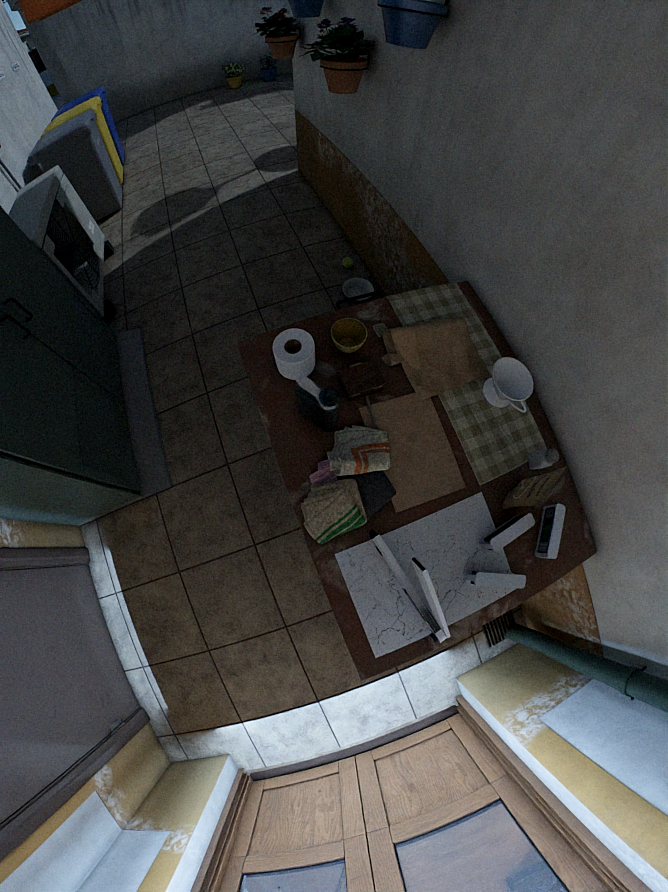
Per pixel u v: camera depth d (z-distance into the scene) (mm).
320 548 816
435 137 706
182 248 1776
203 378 1593
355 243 1711
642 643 652
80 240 1445
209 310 1673
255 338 921
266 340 920
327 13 562
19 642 788
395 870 541
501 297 871
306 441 865
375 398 889
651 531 594
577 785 465
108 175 1549
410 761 1088
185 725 1272
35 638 874
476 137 578
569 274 591
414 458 856
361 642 773
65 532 1303
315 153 1540
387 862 582
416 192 970
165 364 1609
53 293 968
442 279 1119
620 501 688
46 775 575
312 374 900
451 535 822
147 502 1475
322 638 1376
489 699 1051
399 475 847
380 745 1268
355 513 763
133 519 1458
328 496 786
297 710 1308
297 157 1997
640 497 614
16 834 316
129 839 630
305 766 1241
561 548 818
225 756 1226
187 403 1568
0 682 624
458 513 832
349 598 794
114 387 1419
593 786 431
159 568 1419
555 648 1004
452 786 848
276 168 1960
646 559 623
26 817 391
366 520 772
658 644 586
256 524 1465
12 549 915
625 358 543
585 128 313
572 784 477
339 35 511
